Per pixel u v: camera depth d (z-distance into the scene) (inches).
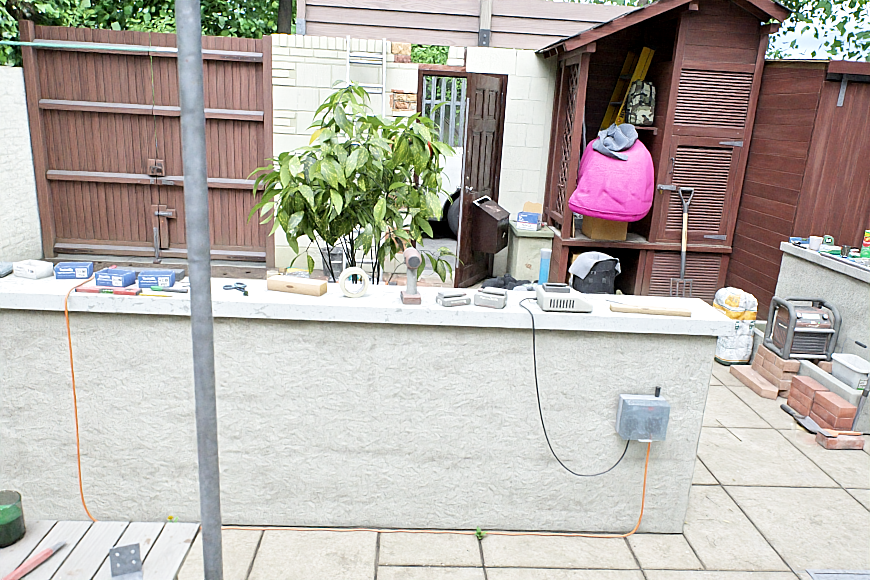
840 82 184.46
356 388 97.19
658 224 227.70
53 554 52.50
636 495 104.51
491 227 240.37
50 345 93.26
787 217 199.91
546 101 250.75
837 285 165.27
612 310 96.51
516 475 102.46
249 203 258.54
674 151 221.14
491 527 104.90
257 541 98.93
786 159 201.70
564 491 103.73
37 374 94.32
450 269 185.19
